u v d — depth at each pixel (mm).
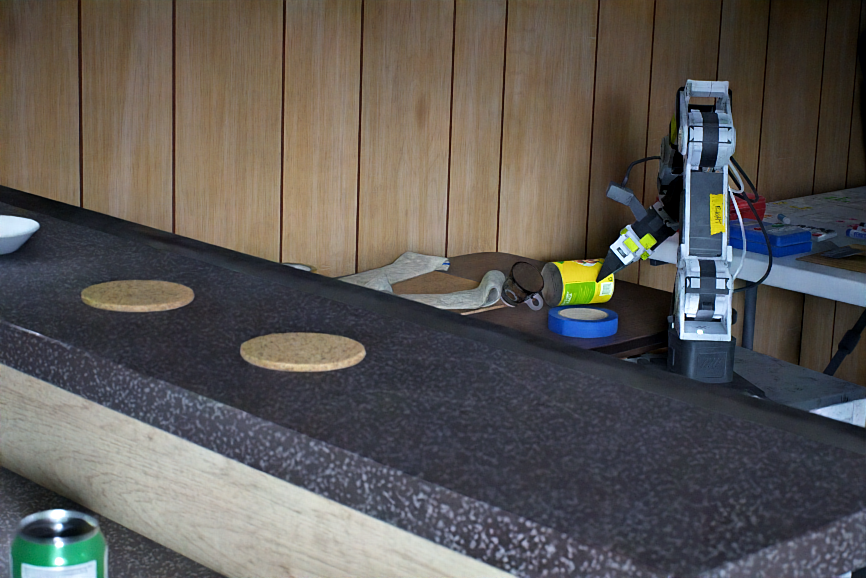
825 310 4369
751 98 3994
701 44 3832
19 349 1496
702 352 2668
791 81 4090
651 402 1339
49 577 1192
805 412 1299
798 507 1124
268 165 3059
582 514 1099
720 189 2718
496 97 3420
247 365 1401
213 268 1732
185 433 1335
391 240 3296
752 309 3710
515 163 3492
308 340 1458
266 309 1579
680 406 1331
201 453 1529
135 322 1519
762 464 1205
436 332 1520
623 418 1297
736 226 3554
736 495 1142
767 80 4024
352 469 1199
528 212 3545
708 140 2695
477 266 3309
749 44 3952
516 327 2875
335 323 1539
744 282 4107
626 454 1216
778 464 1206
